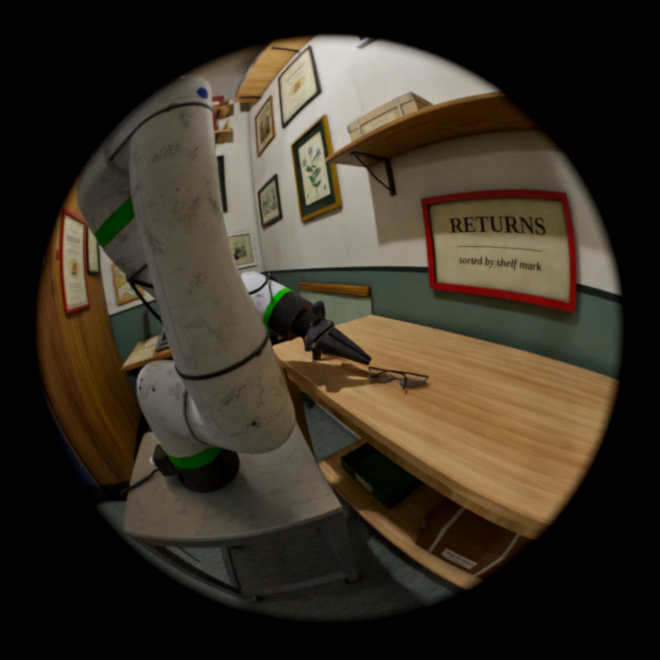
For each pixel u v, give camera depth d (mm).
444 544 403
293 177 1322
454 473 254
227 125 1441
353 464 940
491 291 577
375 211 888
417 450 314
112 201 193
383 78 532
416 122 425
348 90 698
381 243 919
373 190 856
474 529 359
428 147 582
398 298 931
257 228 2072
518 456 235
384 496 693
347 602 442
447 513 444
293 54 771
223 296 218
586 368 344
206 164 171
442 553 412
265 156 1577
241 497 356
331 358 674
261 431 270
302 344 809
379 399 458
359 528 857
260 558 693
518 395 361
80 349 807
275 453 475
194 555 620
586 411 224
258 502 347
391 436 355
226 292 220
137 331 1647
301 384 715
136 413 1506
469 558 320
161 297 198
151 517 257
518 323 539
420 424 367
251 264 2099
